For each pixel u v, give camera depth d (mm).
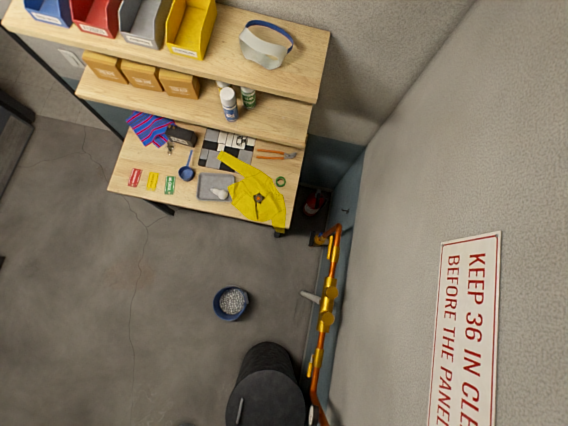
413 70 1140
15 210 2430
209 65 958
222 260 2528
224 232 2579
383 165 1376
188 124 1802
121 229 2490
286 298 2522
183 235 2536
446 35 969
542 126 524
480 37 783
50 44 1413
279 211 1745
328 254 1542
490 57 720
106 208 2512
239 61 973
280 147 1837
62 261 2389
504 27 690
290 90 972
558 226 455
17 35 1393
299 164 1827
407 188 1050
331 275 1513
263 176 1783
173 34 941
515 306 502
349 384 1222
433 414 650
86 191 2523
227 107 1195
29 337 2255
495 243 573
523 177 542
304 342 2464
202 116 1302
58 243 2414
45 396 2188
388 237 1132
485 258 591
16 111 2431
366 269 1310
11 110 2387
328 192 2761
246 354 2310
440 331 686
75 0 885
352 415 1120
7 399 2159
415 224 931
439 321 698
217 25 992
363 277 1328
